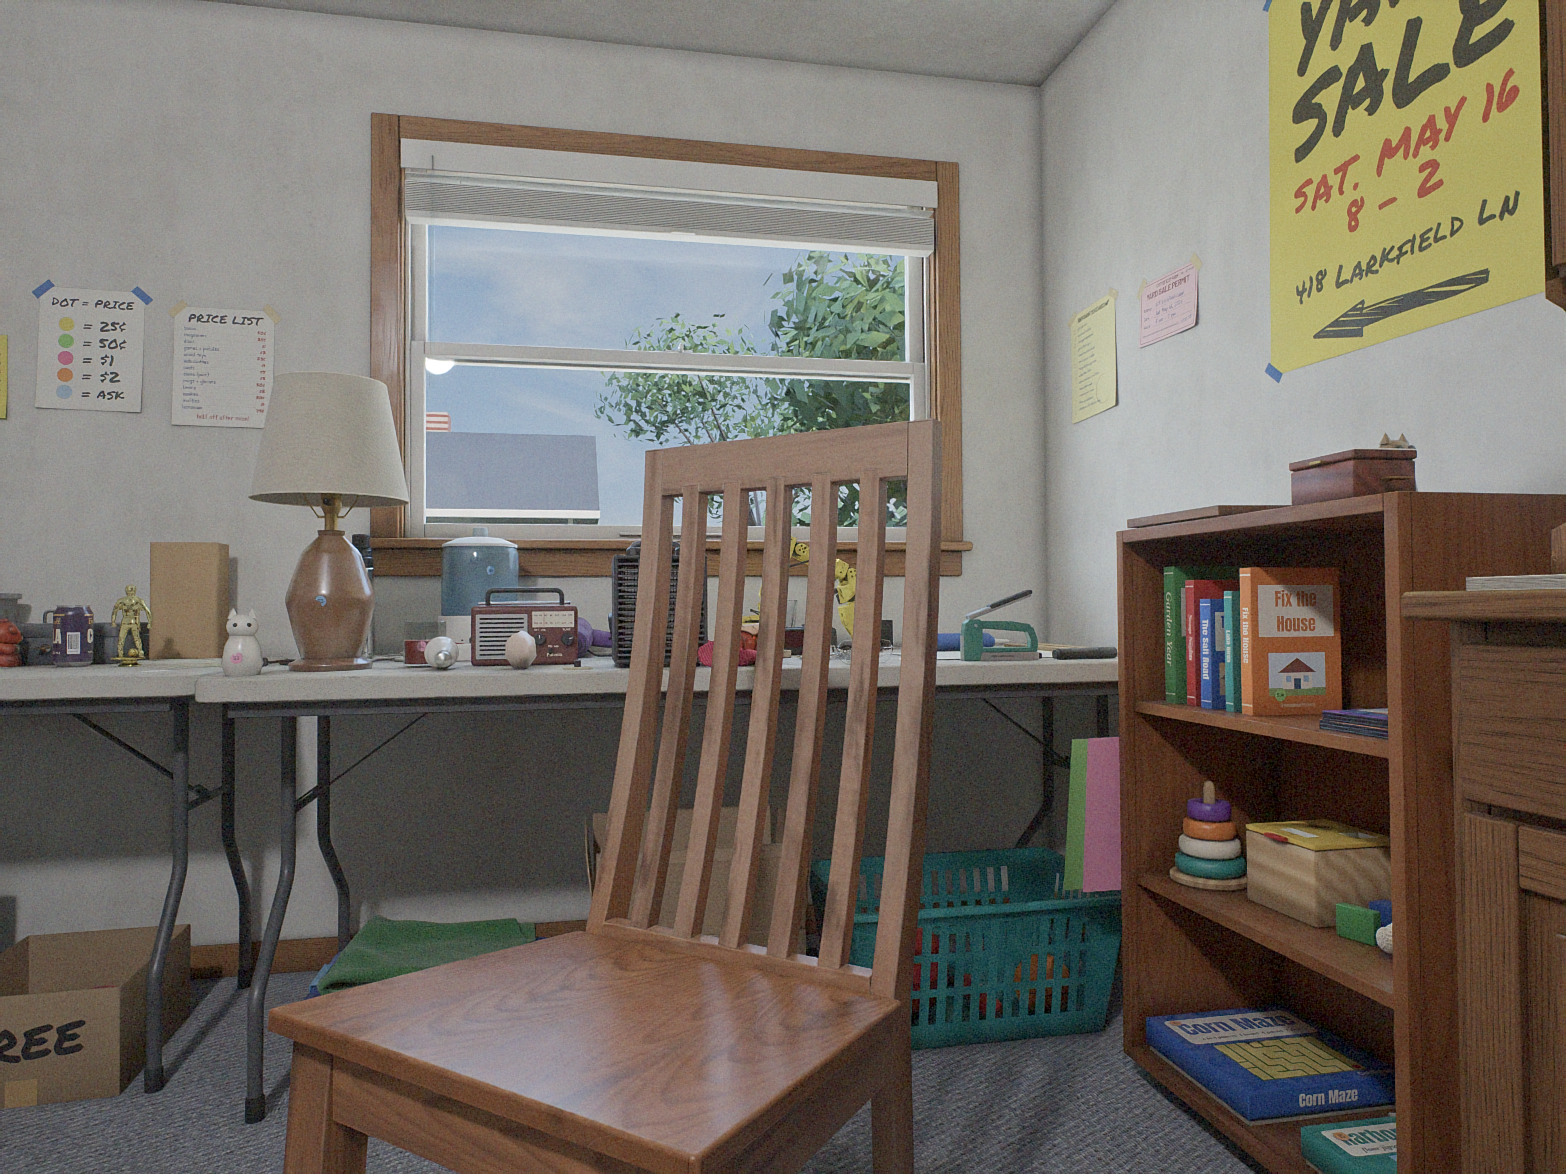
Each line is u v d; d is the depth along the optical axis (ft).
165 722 7.525
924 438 3.665
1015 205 8.982
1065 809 8.616
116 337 7.515
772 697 3.864
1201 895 5.255
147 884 7.477
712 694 3.990
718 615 4.050
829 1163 4.961
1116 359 7.781
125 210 7.549
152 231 7.582
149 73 7.603
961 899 7.436
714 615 8.363
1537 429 4.367
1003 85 8.985
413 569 7.856
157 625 7.105
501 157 7.956
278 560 7.706
